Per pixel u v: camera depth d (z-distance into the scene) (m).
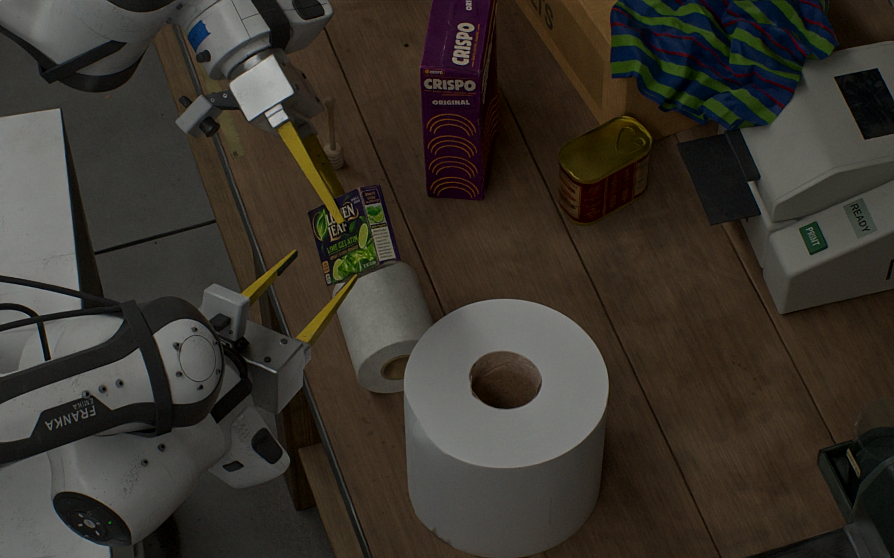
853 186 2.257
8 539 2.272
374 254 1.951
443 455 2.024
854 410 2.236
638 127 2.361
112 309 1.644
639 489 2.186
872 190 2.261
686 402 2.246
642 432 2.226
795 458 2.204
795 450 2.209
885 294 2.323
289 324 2.313
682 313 2.313
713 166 2.330
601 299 2.326
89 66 2.022
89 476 1.705
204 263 3.463
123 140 3.616
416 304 2.229
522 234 2.379
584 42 2.414
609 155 2.339
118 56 2.011
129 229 3.506
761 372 2.267
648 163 2.435
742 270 2.345
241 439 1.801
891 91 2.295
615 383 2.262
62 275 2.476
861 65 2.317
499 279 2.343
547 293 2.331
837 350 2.281
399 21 2.568
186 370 1.651
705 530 2.156
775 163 2.272
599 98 2.435
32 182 2.557
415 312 2.219
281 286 2.343
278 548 3.155
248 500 3.204
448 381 2.063
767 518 2.163
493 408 2.044
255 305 3.206
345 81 2.514
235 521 3.183
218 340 1.682
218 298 1.796
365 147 2.455
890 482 1.947
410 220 2.393
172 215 3.521
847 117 2.274
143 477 1.719
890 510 1.945
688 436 2.222
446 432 2.030
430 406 2.047
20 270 2.481
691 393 2.253
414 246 2.372
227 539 3.165
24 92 3.684
